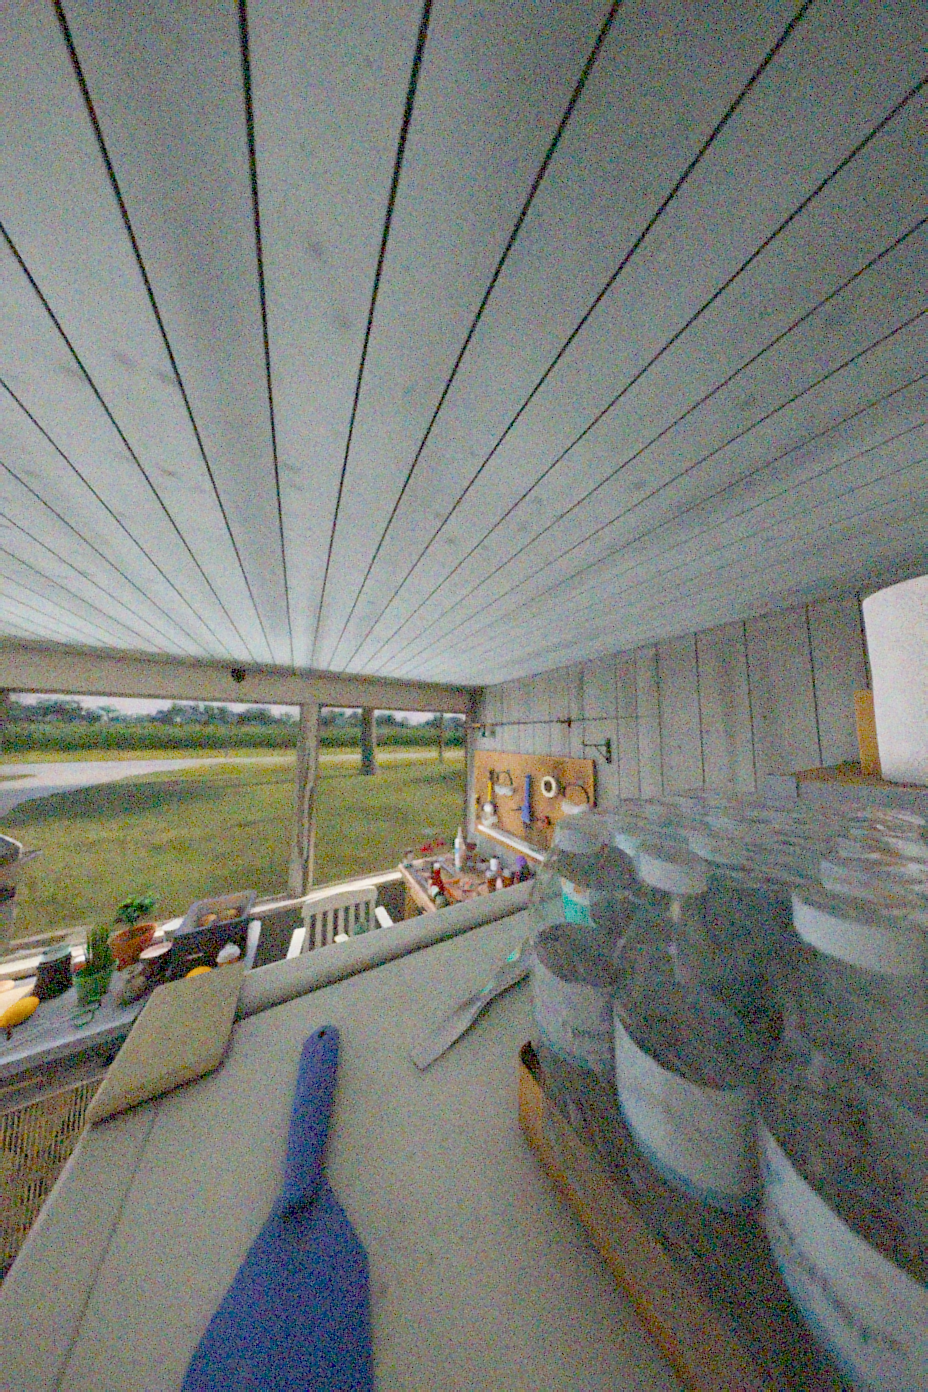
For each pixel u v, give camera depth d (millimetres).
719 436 407
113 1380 122
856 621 830
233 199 225
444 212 231
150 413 377
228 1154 190
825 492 499
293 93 187
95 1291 142
